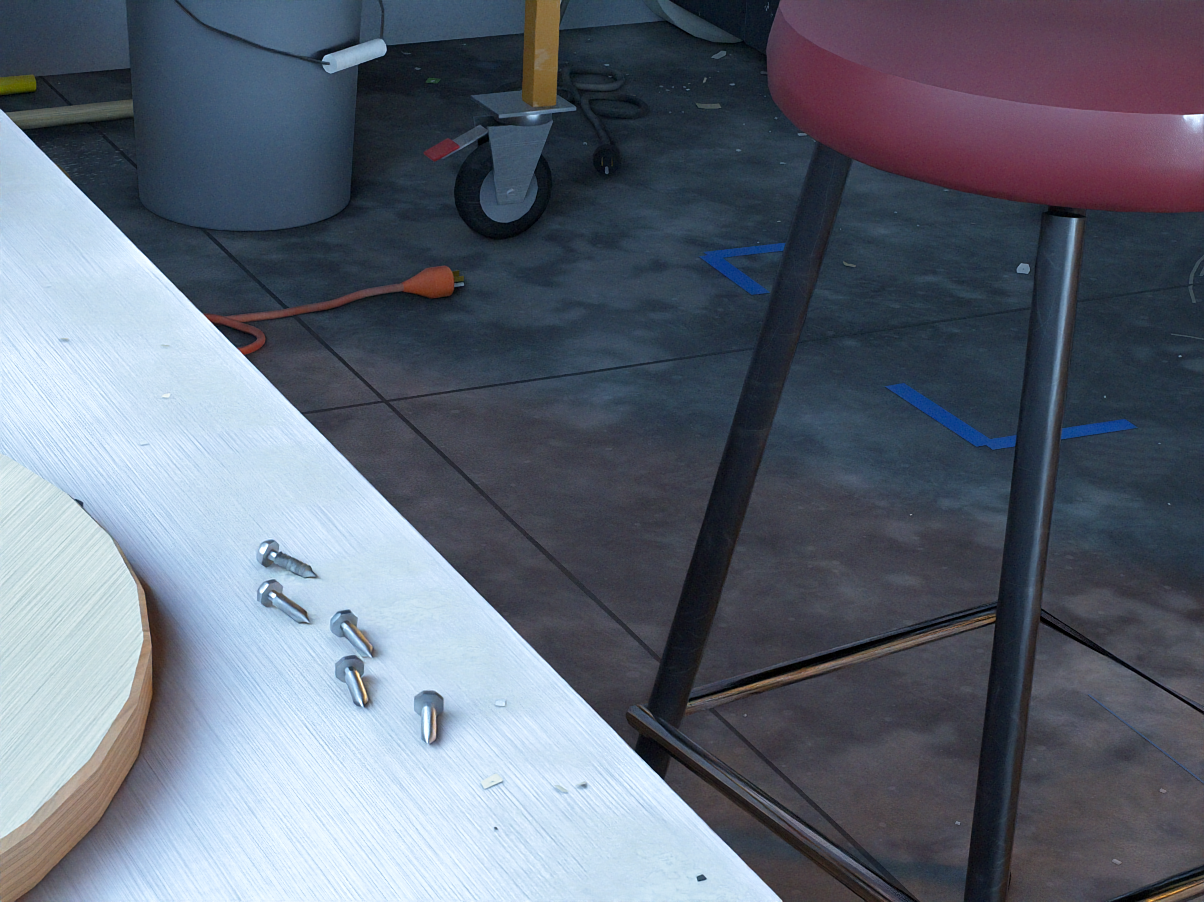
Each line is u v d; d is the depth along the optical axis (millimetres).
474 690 757
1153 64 1590
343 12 3510
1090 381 3237
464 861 681
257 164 3520
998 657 1667
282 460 884
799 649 2616
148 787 705
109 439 893
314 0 3463
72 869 670
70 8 4089
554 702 753
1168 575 2792
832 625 2663
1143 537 2868
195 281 3393
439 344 3248
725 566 1888
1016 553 1652
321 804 701
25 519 796
